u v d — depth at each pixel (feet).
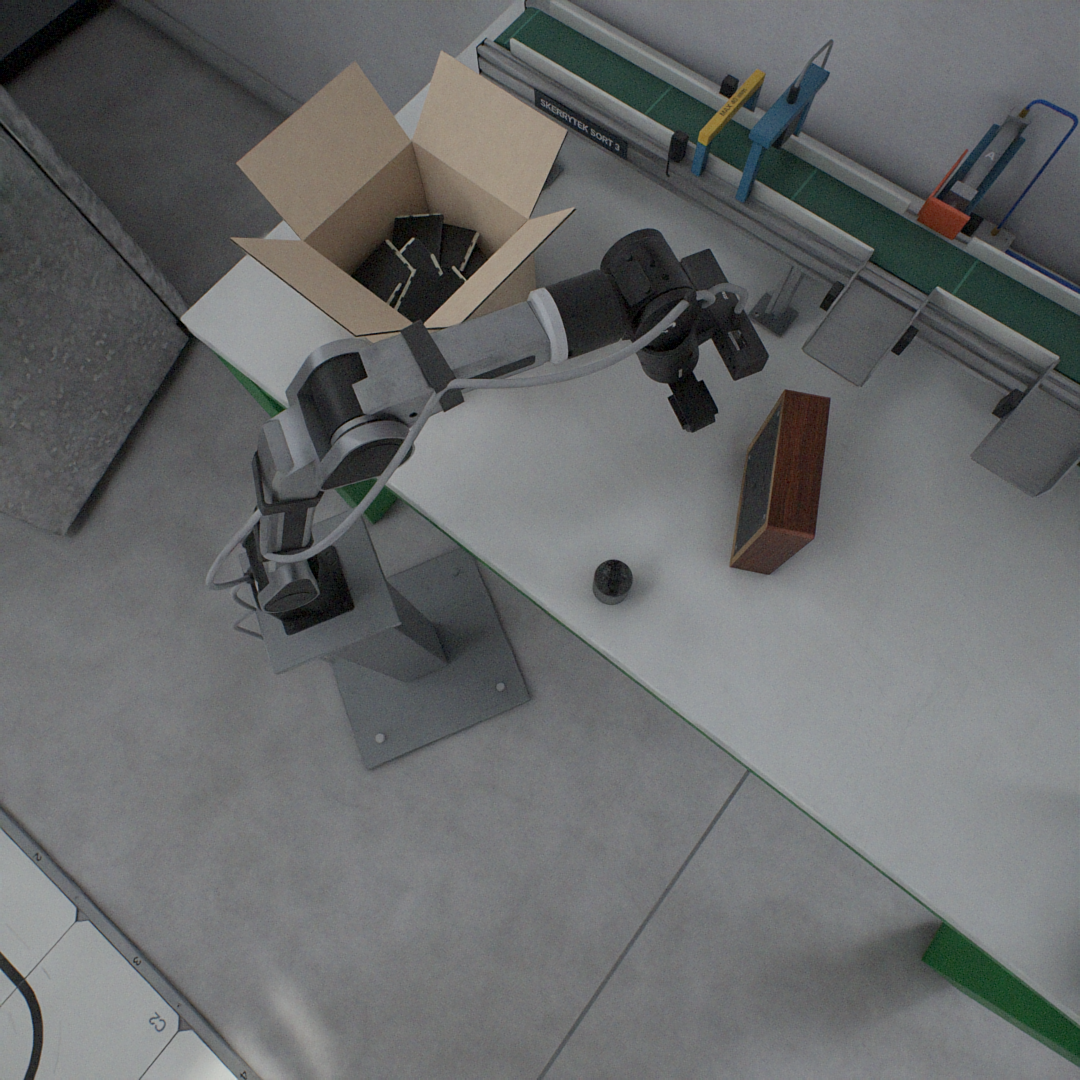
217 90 6.497
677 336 1.886
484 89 2.410
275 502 1.873
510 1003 4.340
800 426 2.203
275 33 5.440
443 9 4.053
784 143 2.383
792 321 2.873
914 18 2.555
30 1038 4.328
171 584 5.151
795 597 2.547
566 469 2.706
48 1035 4.330
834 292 2.393
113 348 4.923
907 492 2.652
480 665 4.896
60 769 4.793
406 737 4.767
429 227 2.767
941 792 2.348
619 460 2.712
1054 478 2.289
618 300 1.720
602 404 2.781
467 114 2.468
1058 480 2.251
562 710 4.841
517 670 4.881
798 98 2.266
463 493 2.686
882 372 2.798
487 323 1.711
